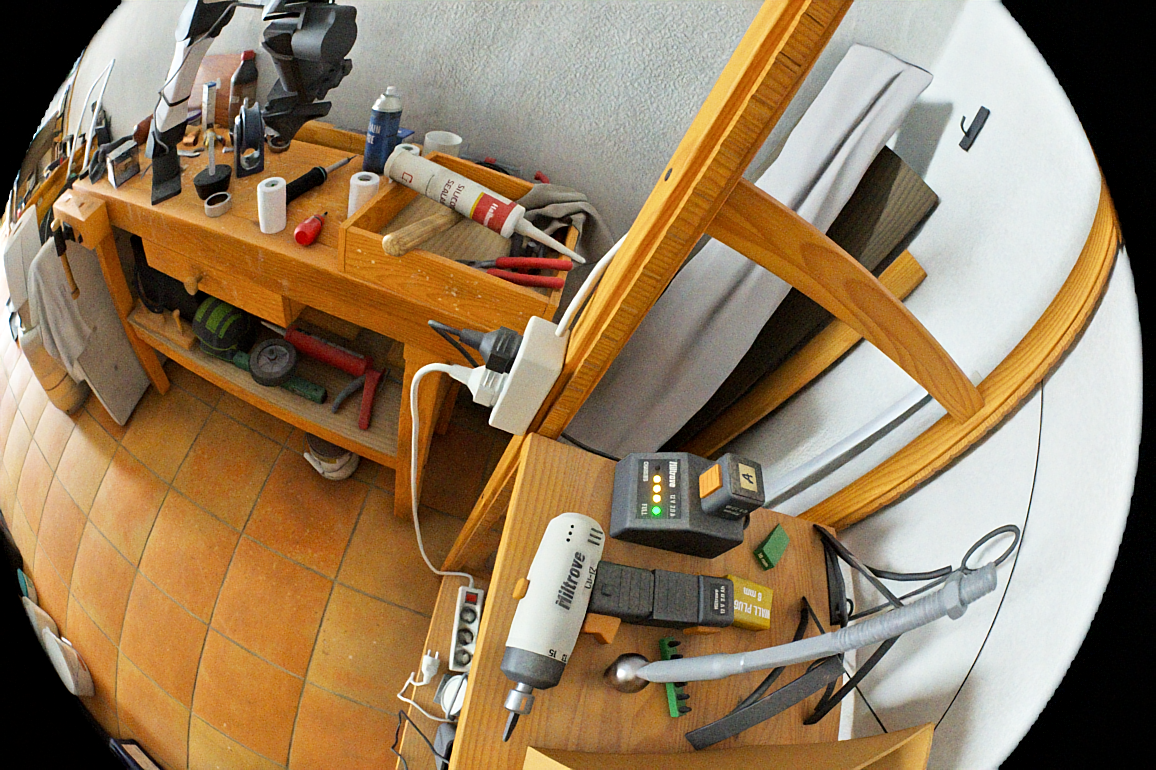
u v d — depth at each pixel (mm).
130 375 823
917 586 340
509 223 522
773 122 177
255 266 488
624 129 731
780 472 725
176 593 671
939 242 447
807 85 559
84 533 528
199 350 760
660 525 340
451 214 528
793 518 465
